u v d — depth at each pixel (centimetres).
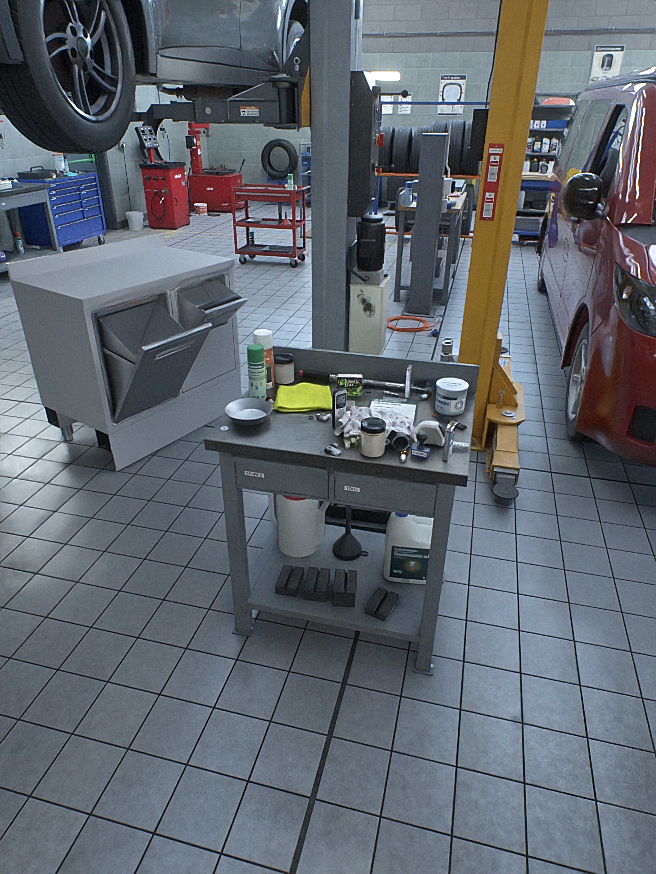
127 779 172.5
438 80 1015.8
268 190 669.5
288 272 690.7
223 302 323.1
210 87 478.8
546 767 176.4
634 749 181.5
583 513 286.2
